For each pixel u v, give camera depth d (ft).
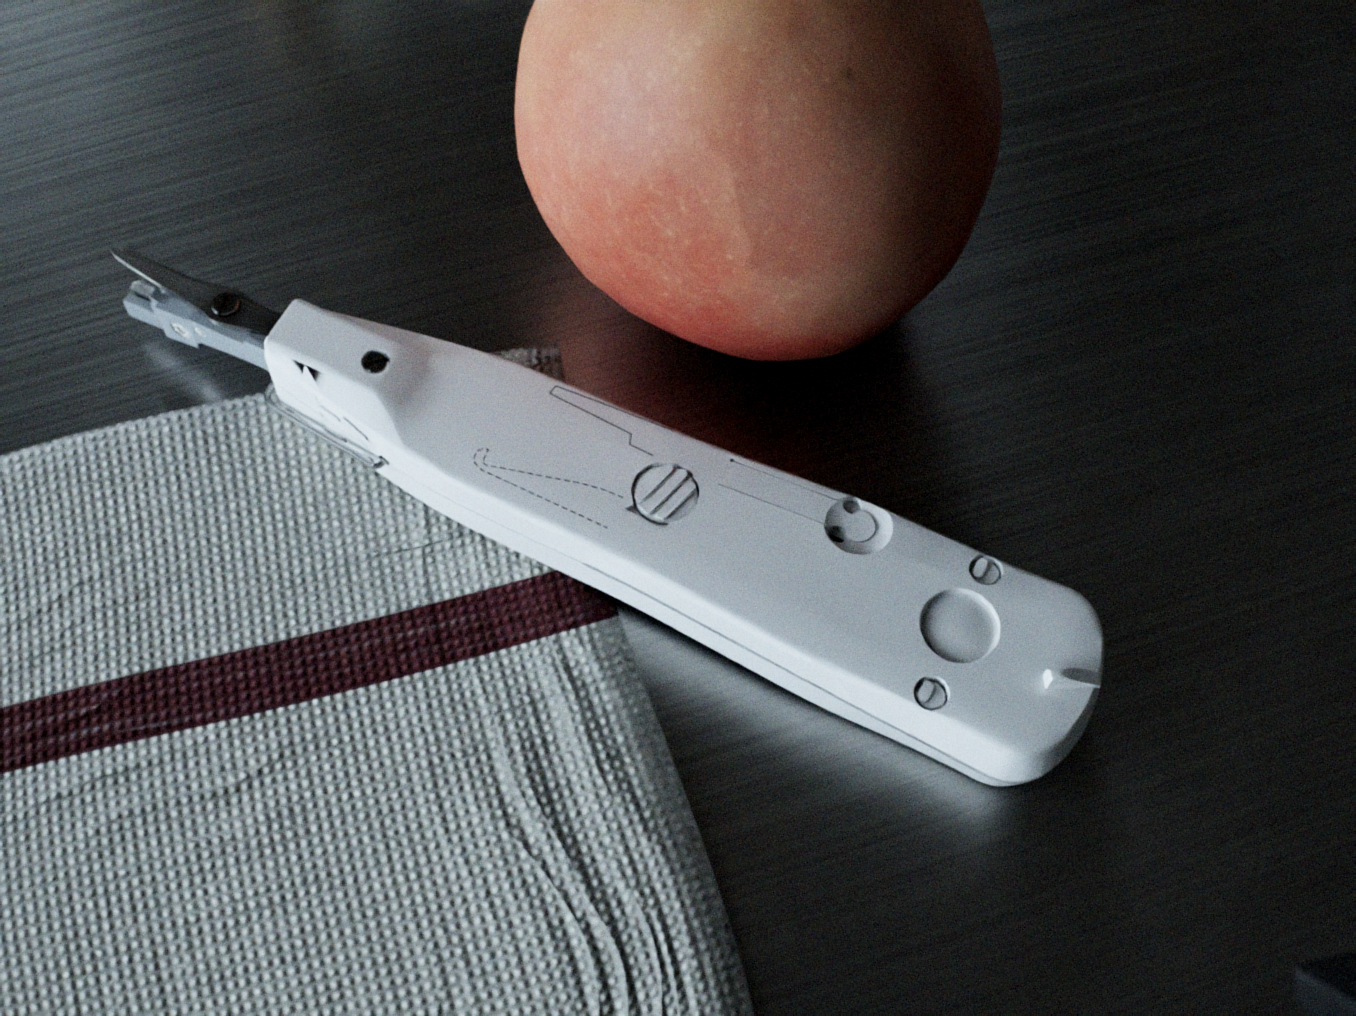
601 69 0.743
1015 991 0.770
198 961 0.779
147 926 0.786
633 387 0.925
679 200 0.747
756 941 0.783
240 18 1.059
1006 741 0.771
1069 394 0.919
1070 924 0.784
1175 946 0.778
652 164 0.741
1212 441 0.904
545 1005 0.766
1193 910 0.786
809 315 0.790
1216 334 0.936
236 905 0.791
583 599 0.861
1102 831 0.805
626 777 0.817
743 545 0.814
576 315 0.947
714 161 0.730
